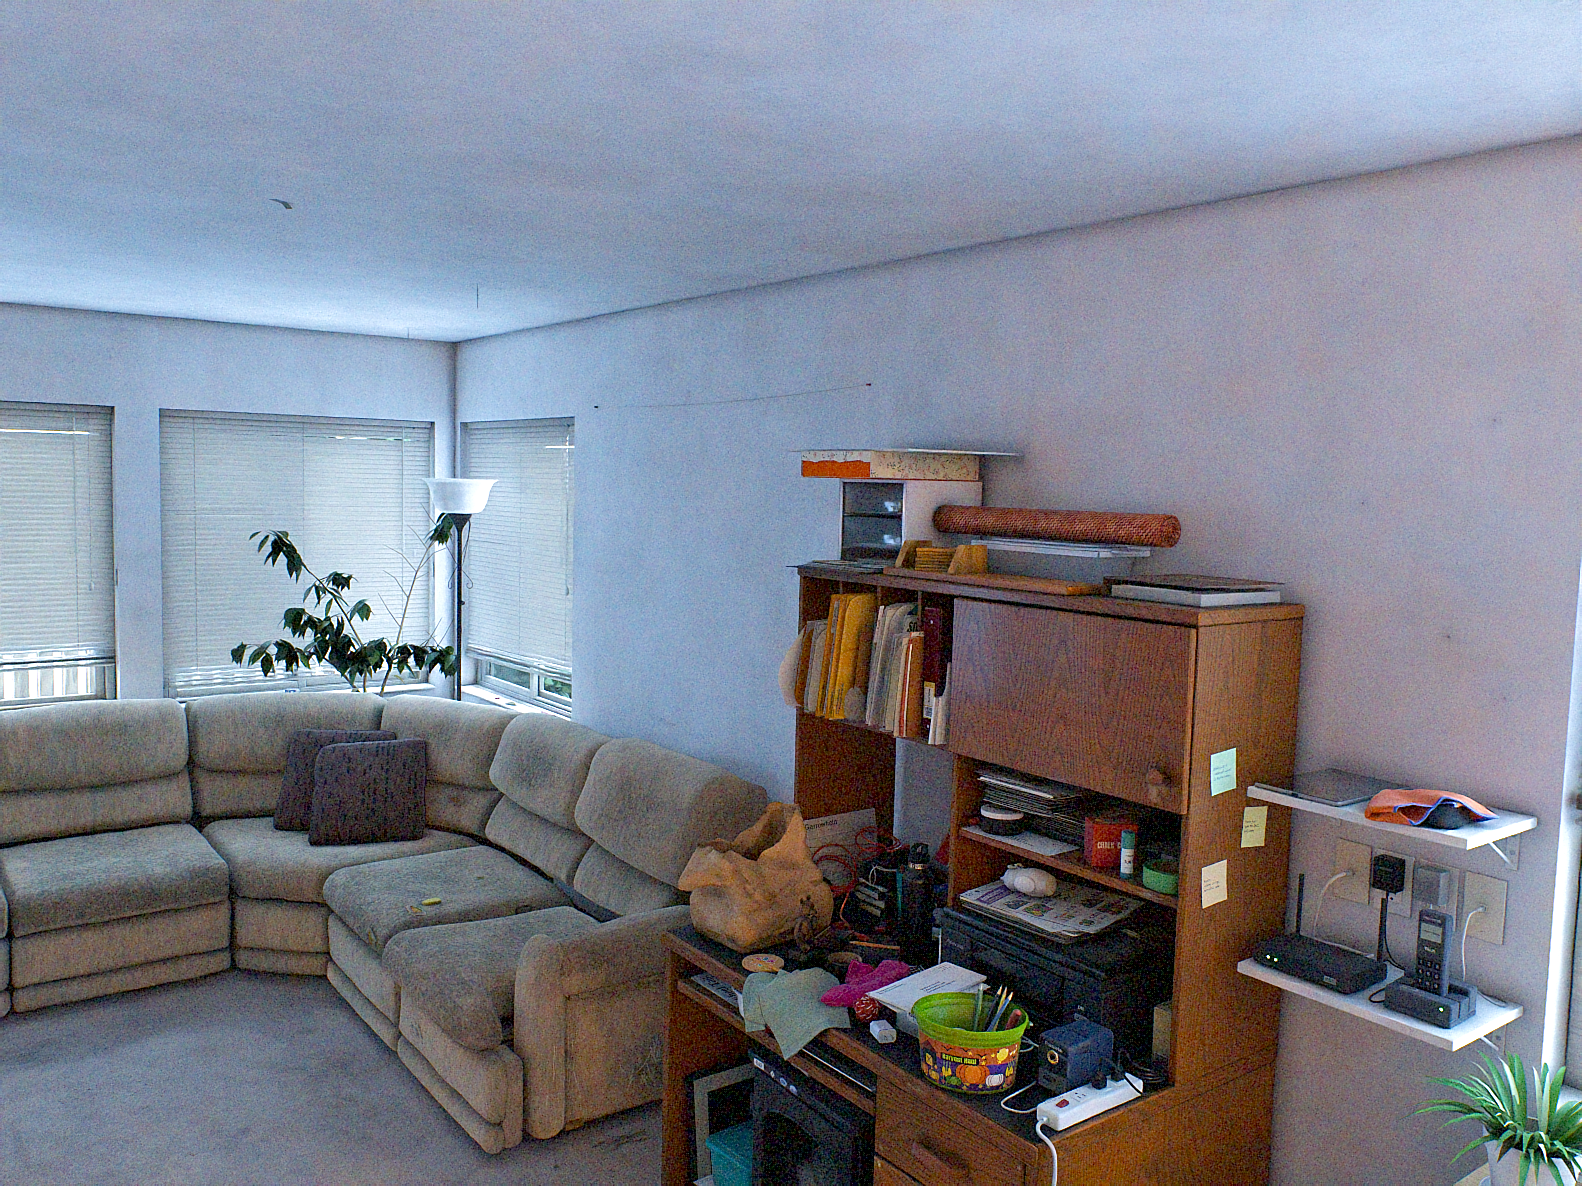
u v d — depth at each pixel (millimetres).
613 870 4008
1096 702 2398
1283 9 1539
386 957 3722
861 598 2951
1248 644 2325
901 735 2801
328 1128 3506
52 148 2382
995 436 3097
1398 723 2307
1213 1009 2354
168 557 5212
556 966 3362
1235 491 2565
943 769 3281
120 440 5032
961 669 2689
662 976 3568
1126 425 2779
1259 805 2391
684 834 3654
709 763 3860
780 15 1602
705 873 2917
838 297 3571
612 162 2380
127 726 4802
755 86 1895
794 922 2974
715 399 4092
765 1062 2768
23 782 4588
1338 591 2393
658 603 4420
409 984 3554
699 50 1741
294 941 4445
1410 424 2273
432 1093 3589
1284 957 2255
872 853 3345
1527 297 2109
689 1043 3073
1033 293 2985
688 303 4206
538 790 4365
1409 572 2283
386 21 1659
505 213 2877
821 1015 2551
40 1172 3254
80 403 4938
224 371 5243
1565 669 2079
